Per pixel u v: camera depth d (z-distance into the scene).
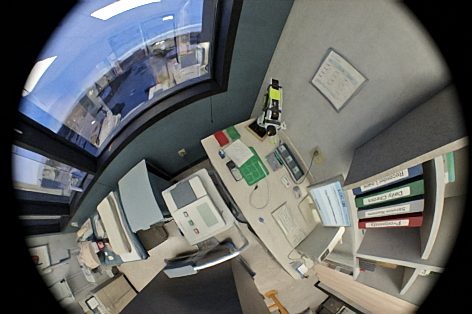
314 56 0.258
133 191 0.510
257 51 0.409
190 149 1.092
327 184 0.494
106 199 0.297
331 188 0.470
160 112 0.489
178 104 0.538
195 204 0.556
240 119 1.137
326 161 0.608
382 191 0.097
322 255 0.355
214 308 0.134
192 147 1.085
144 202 0.514
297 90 0.538
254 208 0.705
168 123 0.618
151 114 0.474
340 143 0.448
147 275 0.557
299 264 0.522
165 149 0.821
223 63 0.430
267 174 0.793
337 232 0.421
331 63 0.209
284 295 0.788
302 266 0.494
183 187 0.576
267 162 0.826
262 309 0.185
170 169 1.157
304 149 0.764
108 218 0.267
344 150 0.436
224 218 0.624
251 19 0.153
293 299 0.689
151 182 0.609
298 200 0.768
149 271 0.633
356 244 0.164
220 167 0.762
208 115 0.817
